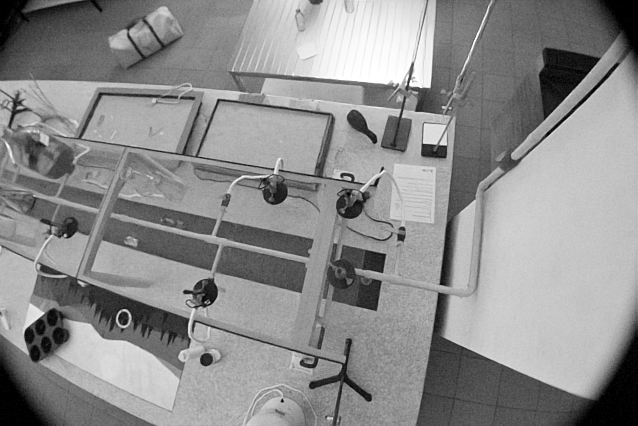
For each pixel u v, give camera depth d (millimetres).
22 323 1609
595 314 464
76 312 1583
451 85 2683
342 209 1028
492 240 1019
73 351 1514
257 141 1671
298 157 1606
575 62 1514
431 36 1904
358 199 1035
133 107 1912
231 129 1721
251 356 1397
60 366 1496
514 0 2908
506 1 2915
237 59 2079
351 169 1621
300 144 1629
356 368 1321
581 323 497
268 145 1654
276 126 1683
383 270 1452
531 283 714
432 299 1367
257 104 1731
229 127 1728
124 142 1827
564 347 529
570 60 1521
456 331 1192
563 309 564
